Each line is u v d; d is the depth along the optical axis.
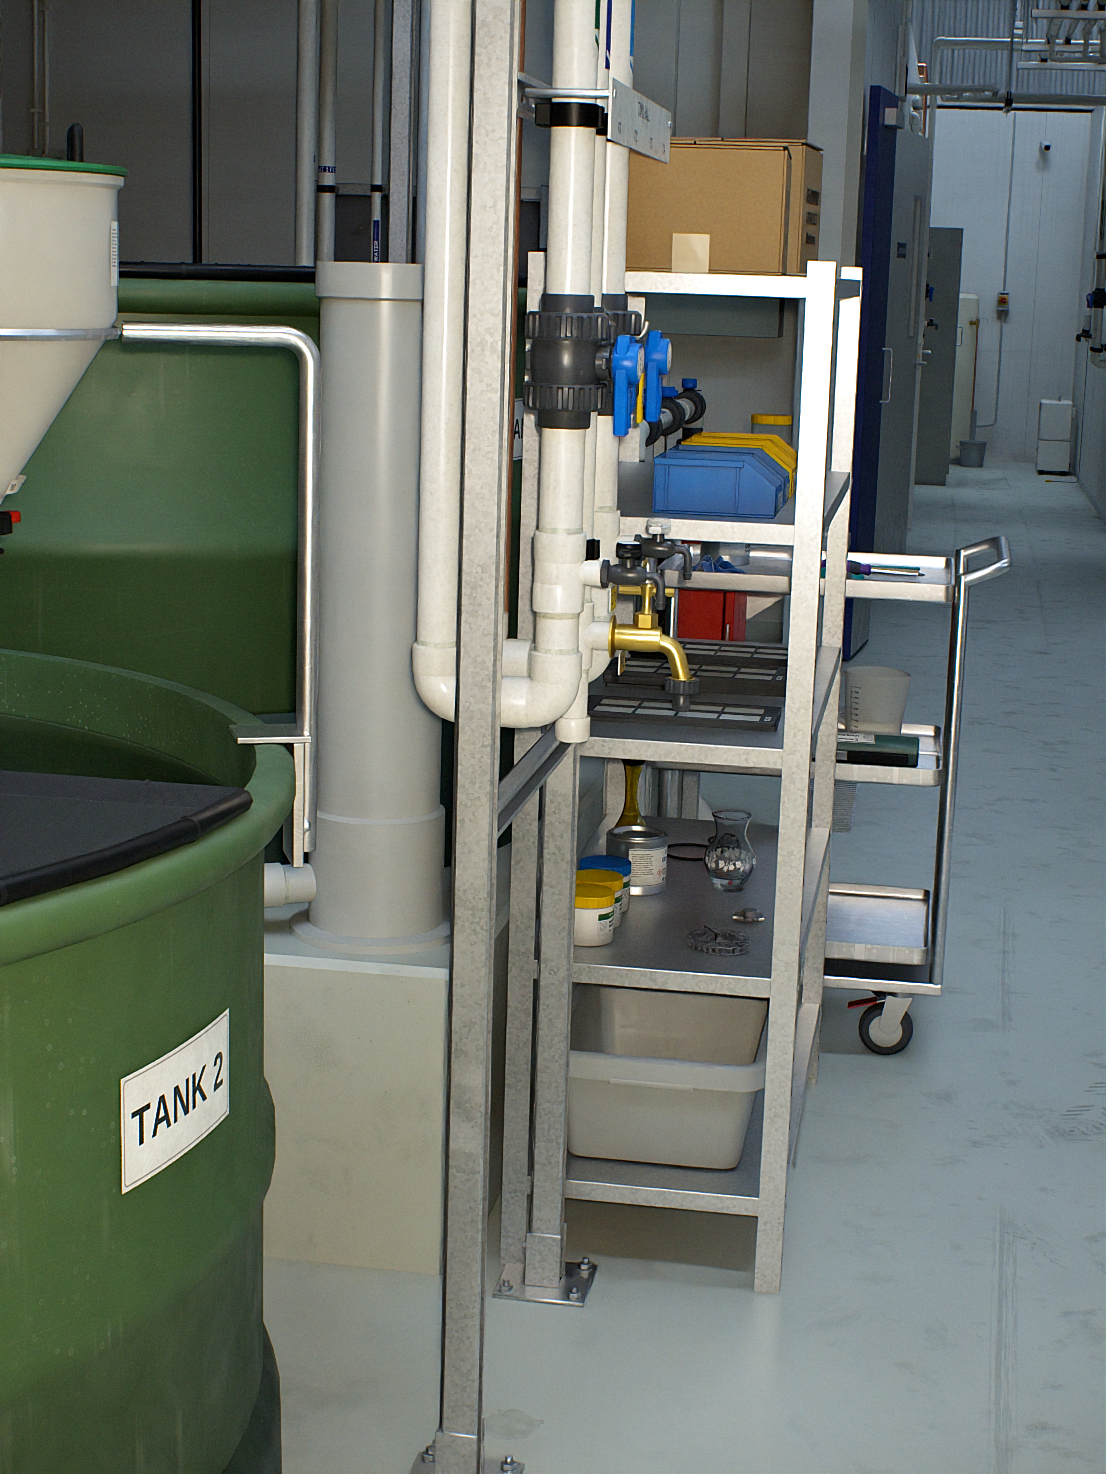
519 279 3.613
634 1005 3.635
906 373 10.842
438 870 3.243
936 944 4.071
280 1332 3.007
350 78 8.808
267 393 3.306
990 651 8.833
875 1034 4.157
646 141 2.616
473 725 2.431
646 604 2.624
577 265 2.418
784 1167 3.133
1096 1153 3.724
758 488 3.028
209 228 9.016
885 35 9.819
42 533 3.258
